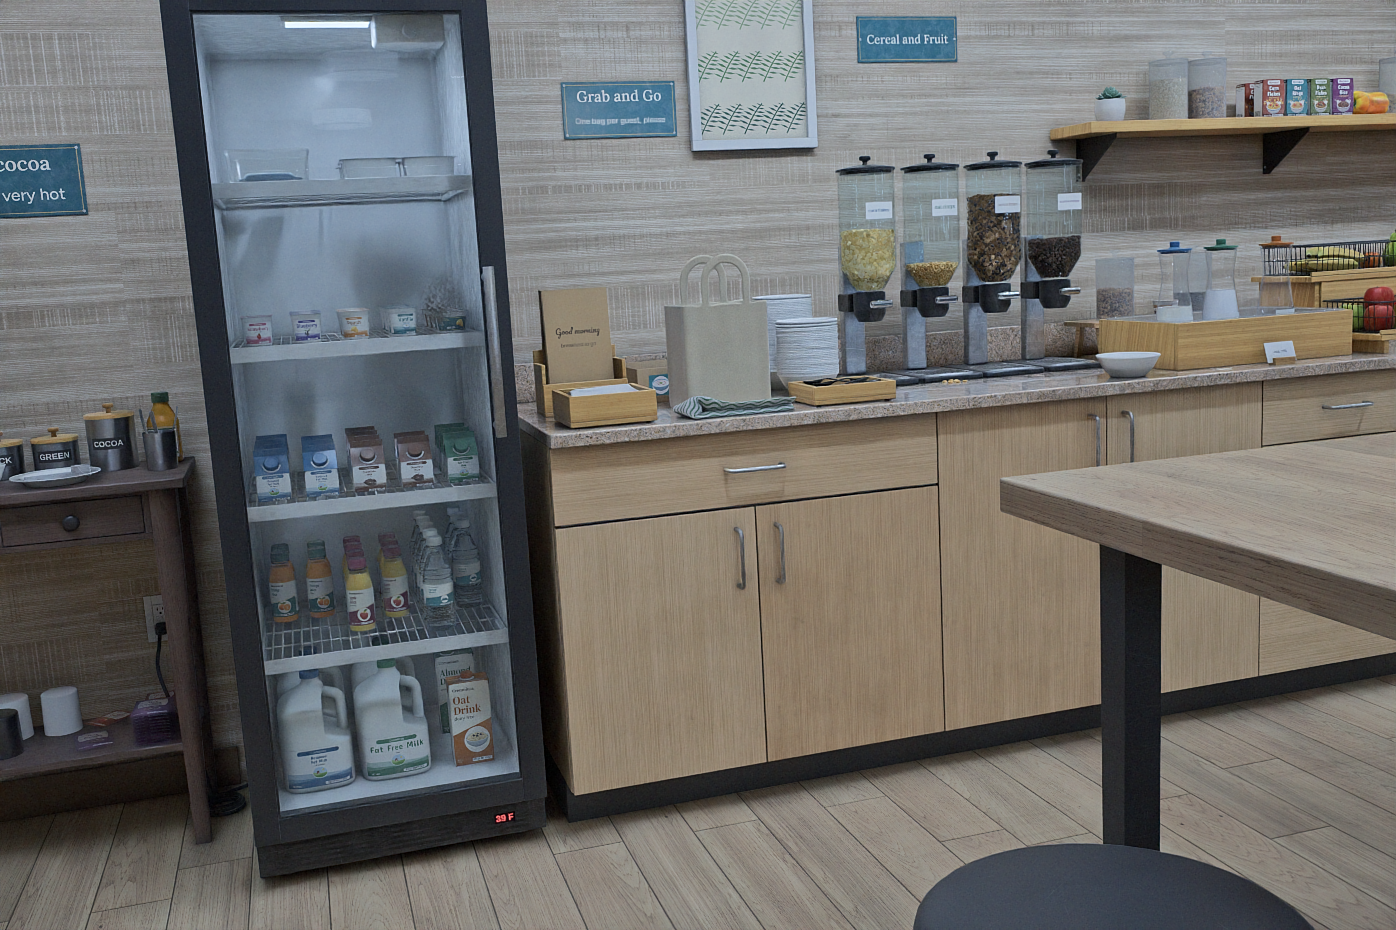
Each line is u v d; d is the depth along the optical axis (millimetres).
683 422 2755
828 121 3494
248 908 2610
